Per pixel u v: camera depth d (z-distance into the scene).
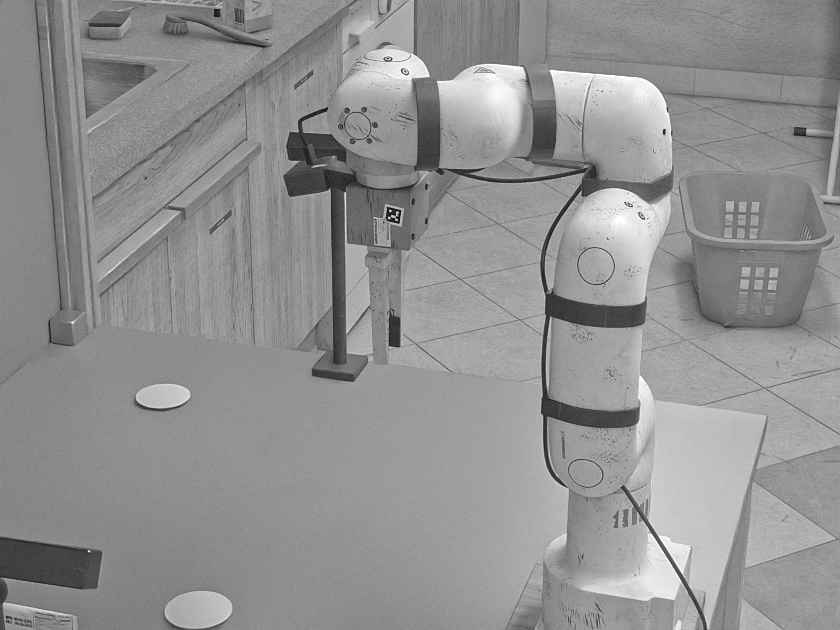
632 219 1.516
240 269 3.563
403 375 2.352
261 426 2.218
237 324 3.584
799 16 6.030
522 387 2.321
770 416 4.002
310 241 3.969
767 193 4.756
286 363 2.384
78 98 2.351
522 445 2.175
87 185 2.404
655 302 4.583
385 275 1.681
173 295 3.245
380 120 1.559
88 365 2.376
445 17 4.862
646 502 1.716
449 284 4.686
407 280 4.710
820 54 6.061
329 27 3.813
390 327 1.757
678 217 5.144
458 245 4.939
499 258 4.853
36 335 2.402
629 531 1.713
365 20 4.180
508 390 2.313
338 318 2.326
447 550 1.953
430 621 1.827
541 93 1.559
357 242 1.676
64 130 2.347
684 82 6.224
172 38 3.487
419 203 1.675
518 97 1.567
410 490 2.073
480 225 5.080
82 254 2.417
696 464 2.133
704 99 6.196
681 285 4.686
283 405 2.271
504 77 1.575
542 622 1.788
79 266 2.425
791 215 4.737
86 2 3.744
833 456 3.831
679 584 1.728
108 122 3.000
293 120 3.763
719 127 5.910
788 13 6.037
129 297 3.058
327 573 1.909
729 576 2.294
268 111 3.610
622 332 1.520
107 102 3.367
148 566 1.921
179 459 2.140
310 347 4.270
